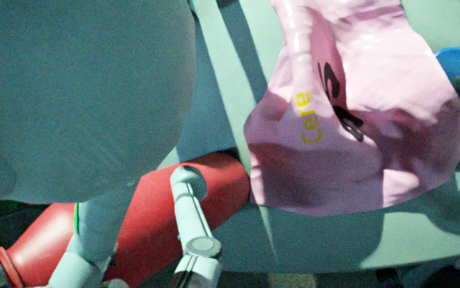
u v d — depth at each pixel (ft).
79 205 0.173
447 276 1.419
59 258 0.319
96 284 0.212
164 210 0.525
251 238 0.928
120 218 0.186
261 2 0.780
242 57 0.843
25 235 0.330
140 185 0.544
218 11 0.857
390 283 1.872
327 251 0.797
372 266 0.728
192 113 0.969
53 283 0.185
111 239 0.200
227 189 0.751
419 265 1.589
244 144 0.886
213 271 0.263
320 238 0.803
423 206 0.634
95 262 0.217
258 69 0.823
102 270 0.220
